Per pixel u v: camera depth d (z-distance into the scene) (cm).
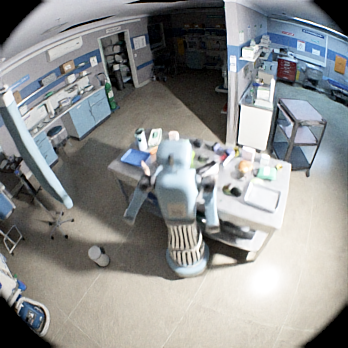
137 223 255.6
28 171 349.6
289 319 136.4
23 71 260.4
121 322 159.3
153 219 258.2
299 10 173.3
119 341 140.7
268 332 132.2
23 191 321.3
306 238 204.7
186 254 166.0
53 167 364.0
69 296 178.4
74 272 204.3
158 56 644.8
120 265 213.0
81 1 91.3
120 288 191.0
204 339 140.8
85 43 371.3
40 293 174.5
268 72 396.6
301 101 248.8
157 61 622.8
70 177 334.7
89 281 196.3
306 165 268.8
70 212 276.2
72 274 201.9
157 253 222.5
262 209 150.6
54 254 222.3
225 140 362.0
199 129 395.2
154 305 175.3
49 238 241.7
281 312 146.0
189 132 390.9
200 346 134.8
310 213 229.3
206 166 176.0
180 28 631.9
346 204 222.9
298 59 525.5
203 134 381.6
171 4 289.6
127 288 191.1
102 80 472.7
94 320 158.3
